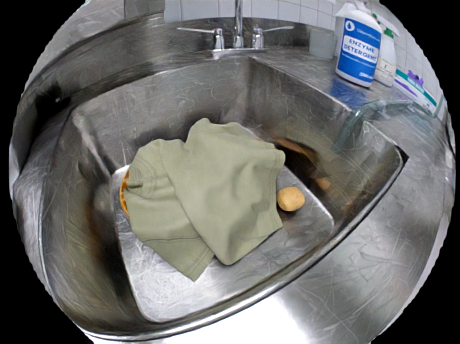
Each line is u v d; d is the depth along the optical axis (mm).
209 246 250
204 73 364
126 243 282
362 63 265
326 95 248
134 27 309
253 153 273
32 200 110
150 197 260
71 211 173
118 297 174
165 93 351
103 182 335
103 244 224
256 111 437
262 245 290
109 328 91
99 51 294
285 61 365
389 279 73
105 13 120
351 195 263
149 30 329
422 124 231
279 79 325
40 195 117
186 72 343
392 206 113
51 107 291
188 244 255
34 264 58
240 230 264
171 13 336
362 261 88
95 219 236
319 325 65
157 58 395
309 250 277
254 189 279
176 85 352
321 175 318
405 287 61
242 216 260
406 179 132
